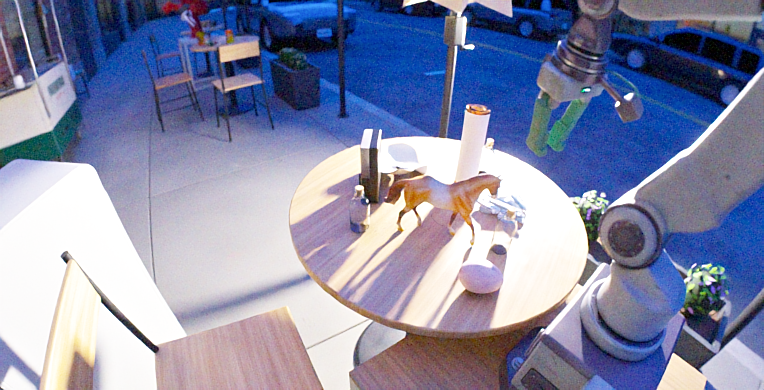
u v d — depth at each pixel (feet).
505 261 1.974
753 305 2.274
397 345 1.890
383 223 2.300
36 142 6.611
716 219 0.702
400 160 2.994
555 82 1.129
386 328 4.119
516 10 32.264
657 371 0.939
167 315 3.321
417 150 3.211
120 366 2.512
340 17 8.614
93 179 2.282
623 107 1.007
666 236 0.897
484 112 2.281
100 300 1.789
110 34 29.434
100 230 2.382
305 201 2.512
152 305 3.071
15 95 5.777
